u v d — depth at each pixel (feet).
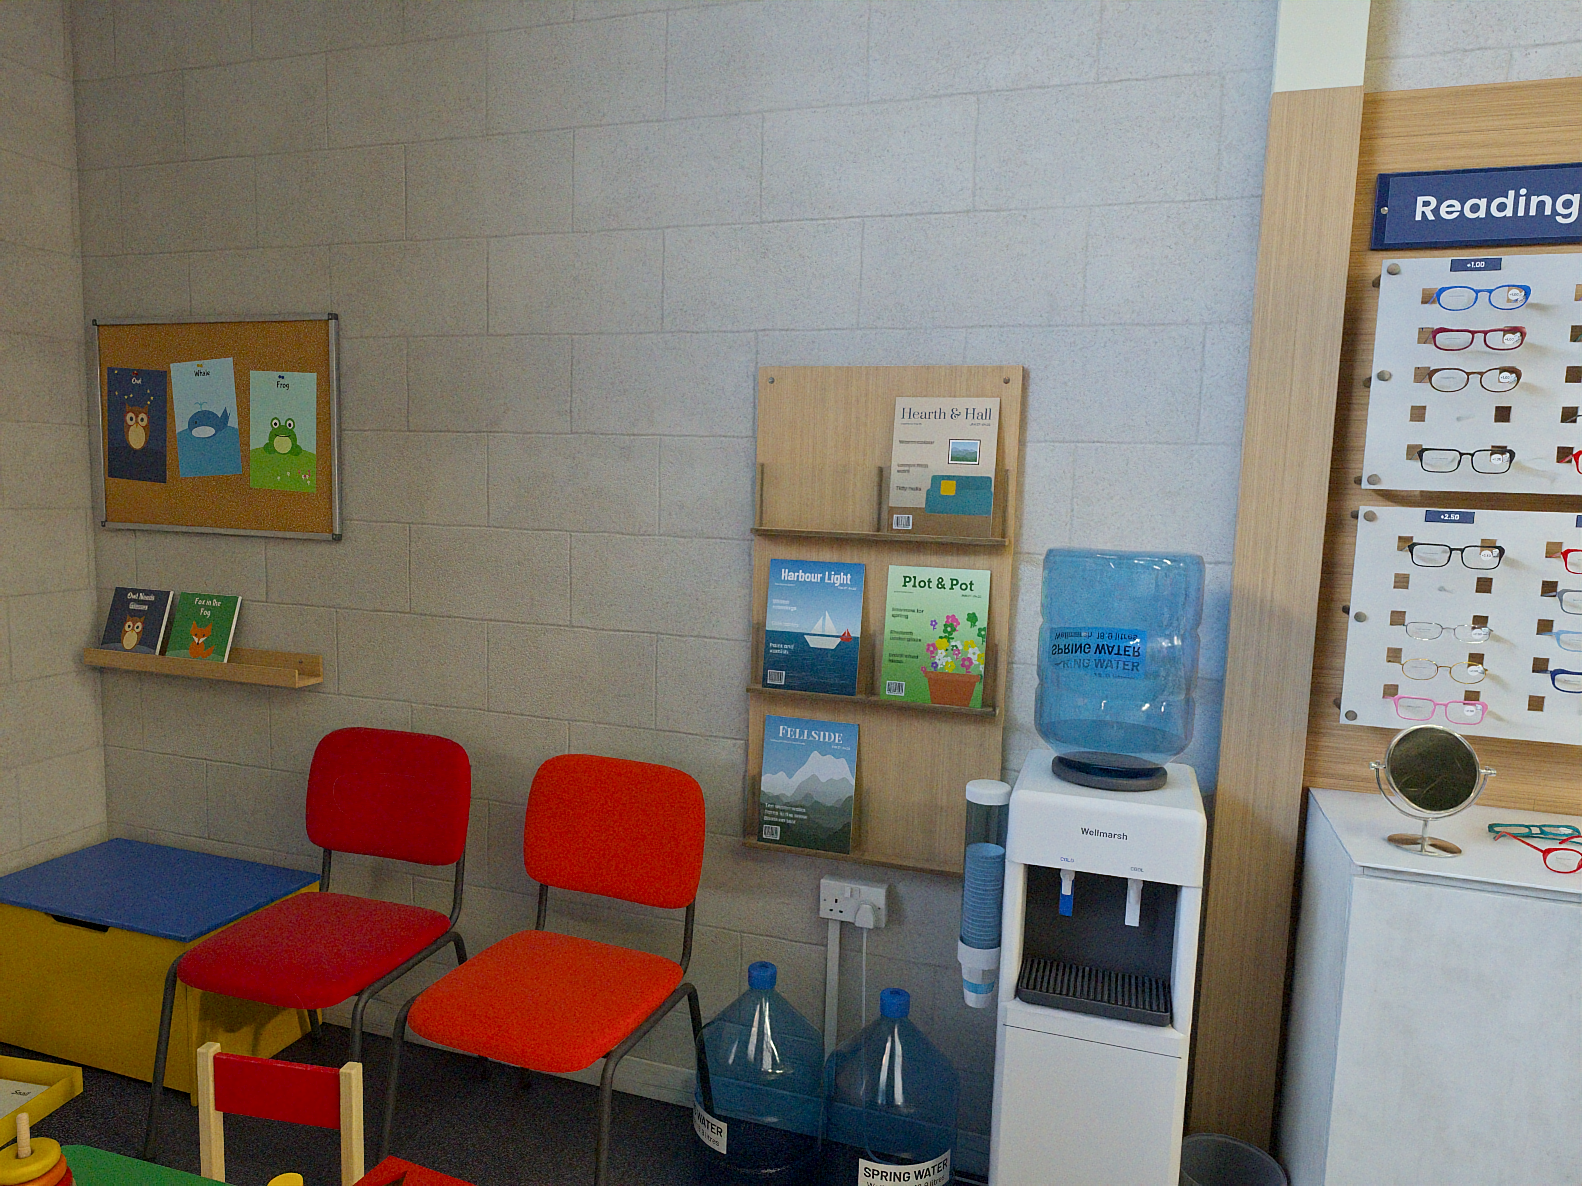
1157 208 6.419
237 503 8.866
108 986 8.044
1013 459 6.783
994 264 6.756
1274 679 6.300
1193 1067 6.746
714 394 7.452
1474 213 5.820
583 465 7.839
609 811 7.579
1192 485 6.513
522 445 7.986
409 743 8.196
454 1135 7.638
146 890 8.483
